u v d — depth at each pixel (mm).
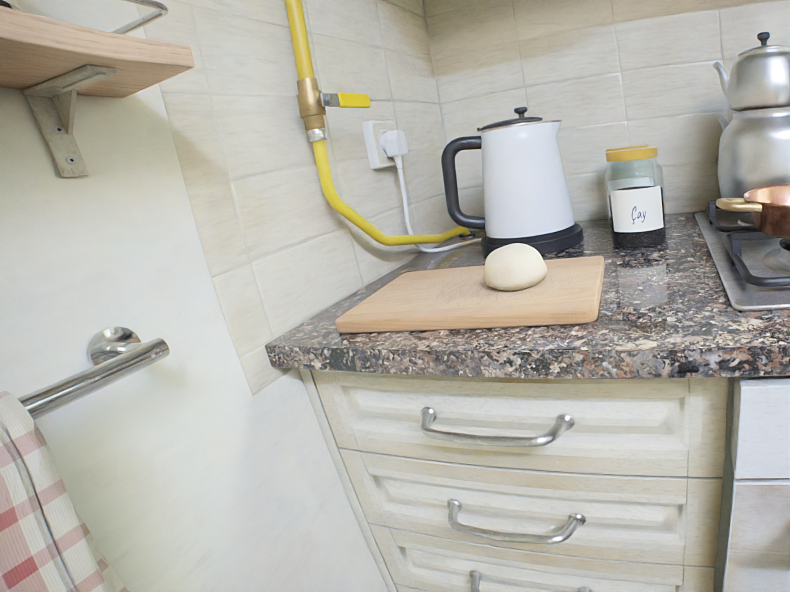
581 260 610
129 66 286
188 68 321
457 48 940
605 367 390
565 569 543
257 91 511
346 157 681
